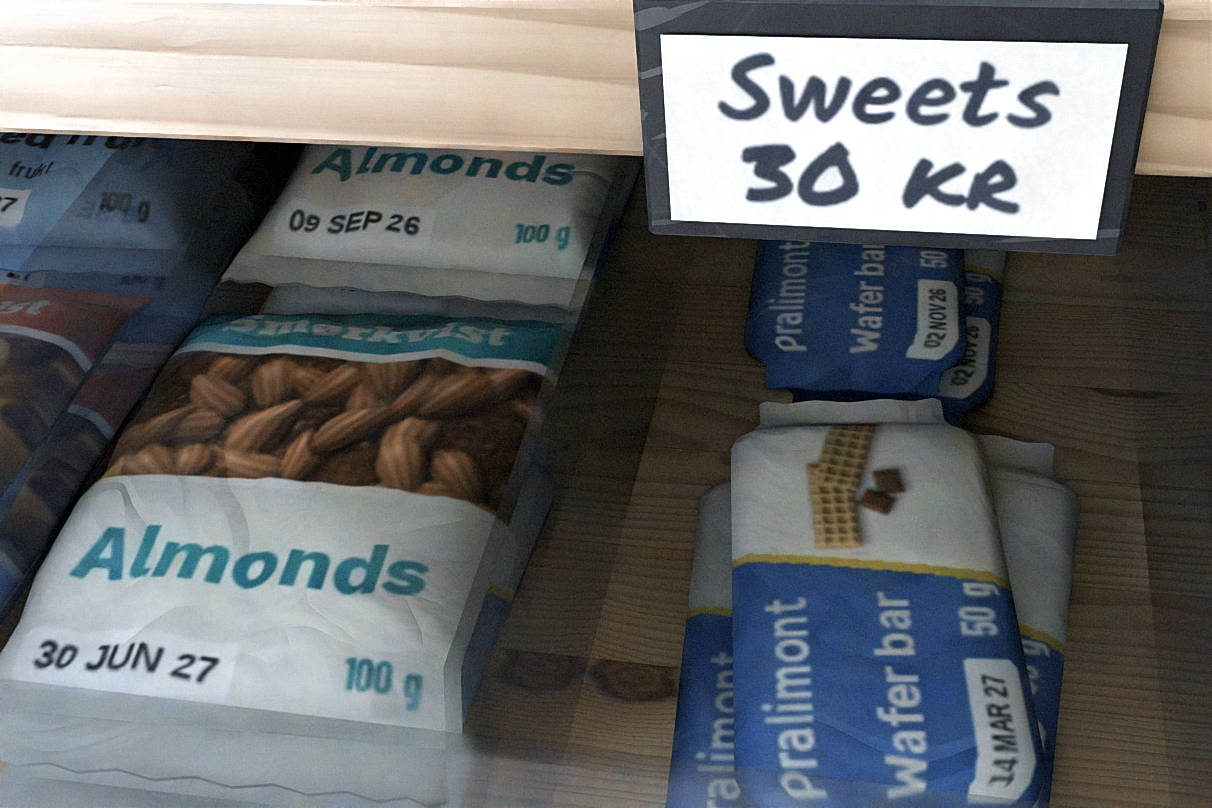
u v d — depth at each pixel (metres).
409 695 0.298
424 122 0.150
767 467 0.352
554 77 0.143
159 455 0.353
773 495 0.345
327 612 0.310
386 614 0.308
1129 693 0.335
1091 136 0.132
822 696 0.300
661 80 0.138
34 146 0.465
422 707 0.297
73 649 0.313
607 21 0.138
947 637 0.309
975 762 0.286
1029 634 0.322
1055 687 0.314
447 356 0.371
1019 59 0.129
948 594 0.318
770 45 0.133
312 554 0.321
